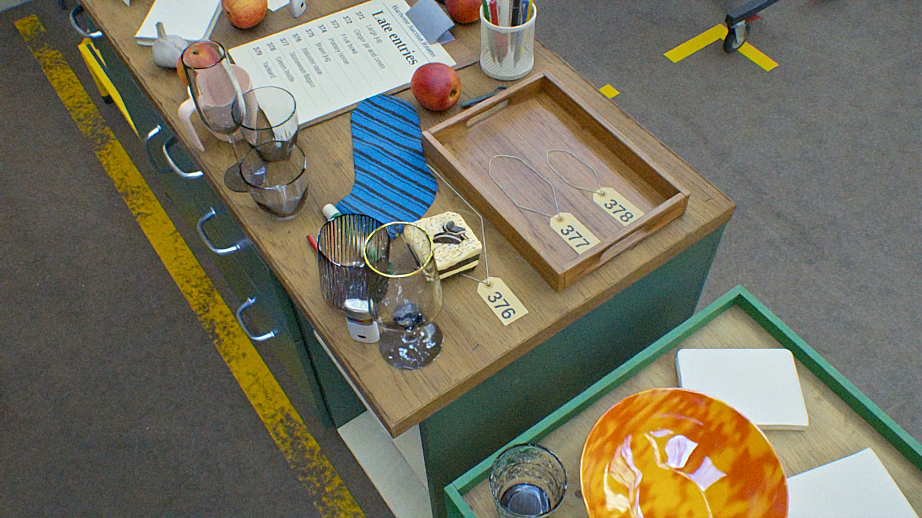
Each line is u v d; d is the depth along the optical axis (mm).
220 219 1524
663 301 1222
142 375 2015
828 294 2110
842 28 2714
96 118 2542
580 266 1033
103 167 2421
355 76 1283
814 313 2078
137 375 2016
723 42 2611
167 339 2074
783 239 2215
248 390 1985
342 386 1684
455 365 988
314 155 1194
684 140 2435
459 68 1292
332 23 1359
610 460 1010
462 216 1122
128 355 2049
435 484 1164
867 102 2511
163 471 1871
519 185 1144
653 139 1198
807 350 1099
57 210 2329
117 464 1883
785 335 1115
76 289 2169
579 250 1076
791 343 1113
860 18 2741
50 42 2758
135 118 1923
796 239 2214
